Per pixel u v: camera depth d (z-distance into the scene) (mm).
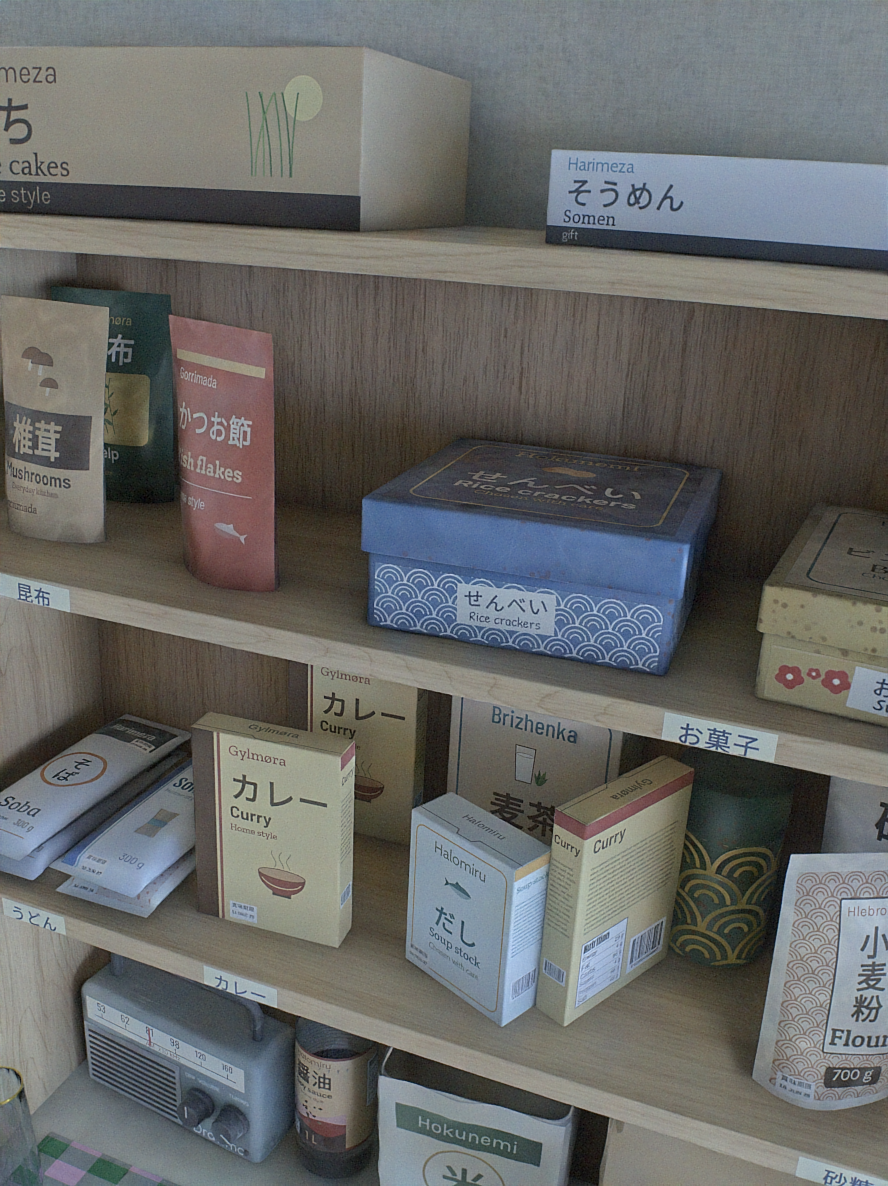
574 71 788
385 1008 784
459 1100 942
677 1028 778
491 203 839
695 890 827
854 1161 671
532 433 873
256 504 741
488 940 761
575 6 774
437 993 801
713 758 840
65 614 1053
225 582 763
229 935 851
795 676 623
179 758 1084
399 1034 768
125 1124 1128
